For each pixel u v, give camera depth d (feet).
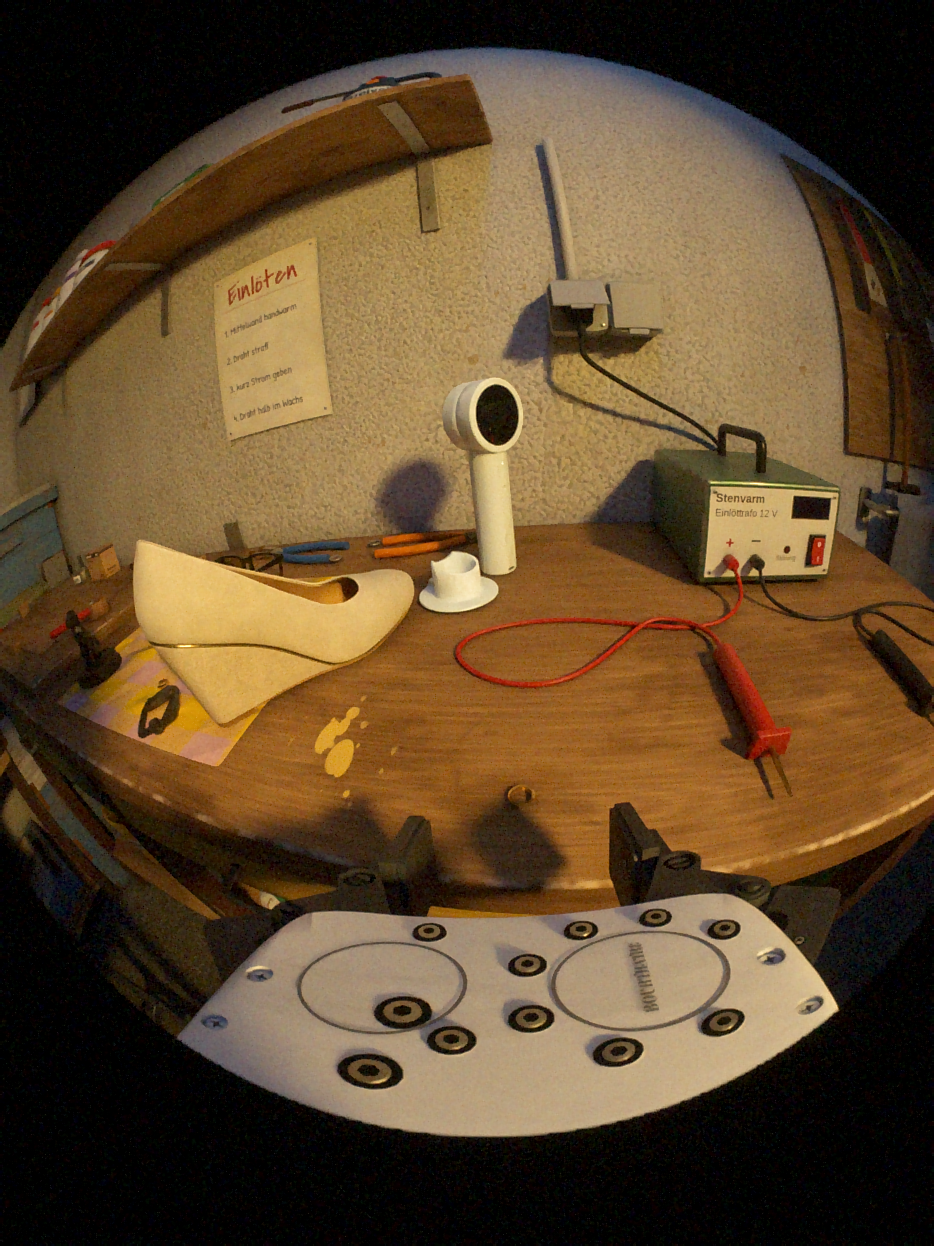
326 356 1.711
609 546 1.614
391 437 1.861
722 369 1.511
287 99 0.736
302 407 1.821
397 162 1.200
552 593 1.298
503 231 1.371
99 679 0.981
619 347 1.555
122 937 1.664
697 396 1.590
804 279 1.183
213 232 1.322
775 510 1.067
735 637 0.965
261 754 0.755
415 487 1.955
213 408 1.869
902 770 0.456
